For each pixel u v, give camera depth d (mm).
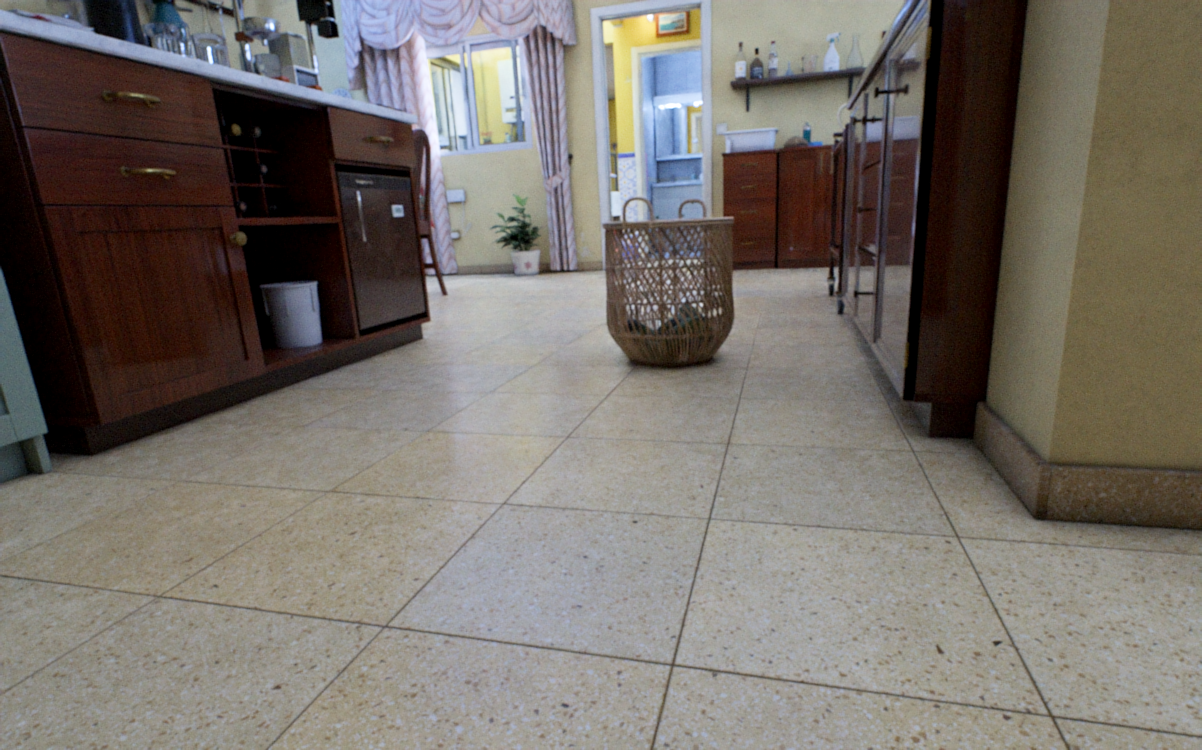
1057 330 871
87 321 1330
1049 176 908
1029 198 981
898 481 1056
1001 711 572
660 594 775
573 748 556
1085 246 815
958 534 878
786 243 4909
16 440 1243
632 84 6675
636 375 1859
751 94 5095
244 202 2046
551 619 738
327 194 2087
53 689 666
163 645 729
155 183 1467
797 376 1753
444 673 658
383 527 990
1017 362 1018
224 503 1113
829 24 4831
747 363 1934
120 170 1388
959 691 598
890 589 761
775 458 1181
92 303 1339
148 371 1469
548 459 1237
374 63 5778
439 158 5889
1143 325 821
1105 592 734
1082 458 881
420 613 763
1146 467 863
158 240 1485
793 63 4961
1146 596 723
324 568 878
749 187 4832
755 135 4817
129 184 1409
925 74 1092
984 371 1186
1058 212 875
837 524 924
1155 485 855
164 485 1210
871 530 903
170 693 651
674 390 1678
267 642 724
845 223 2513
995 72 1063
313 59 2369
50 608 817
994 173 1101
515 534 945
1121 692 587
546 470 1182
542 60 5312
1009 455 1011
